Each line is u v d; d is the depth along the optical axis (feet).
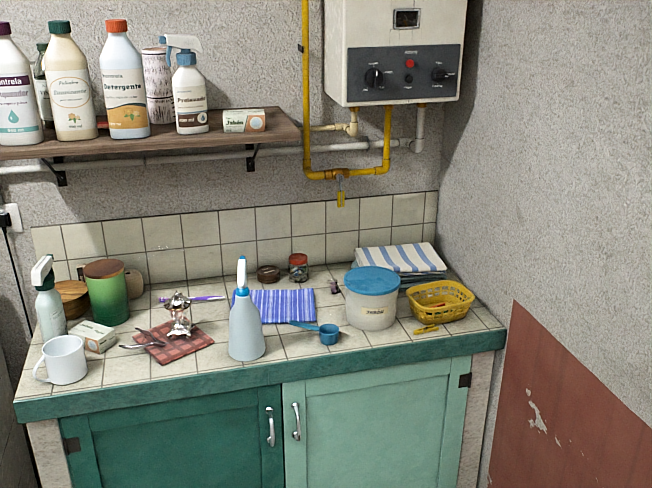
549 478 5.135
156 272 6.247
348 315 5.599
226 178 6.067
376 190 6.520
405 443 5.919
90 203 5.842
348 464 5.848
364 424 5.693
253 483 5.655
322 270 6.564
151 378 4.907
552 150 4.626
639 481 4.073
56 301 5.168
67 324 5.613
